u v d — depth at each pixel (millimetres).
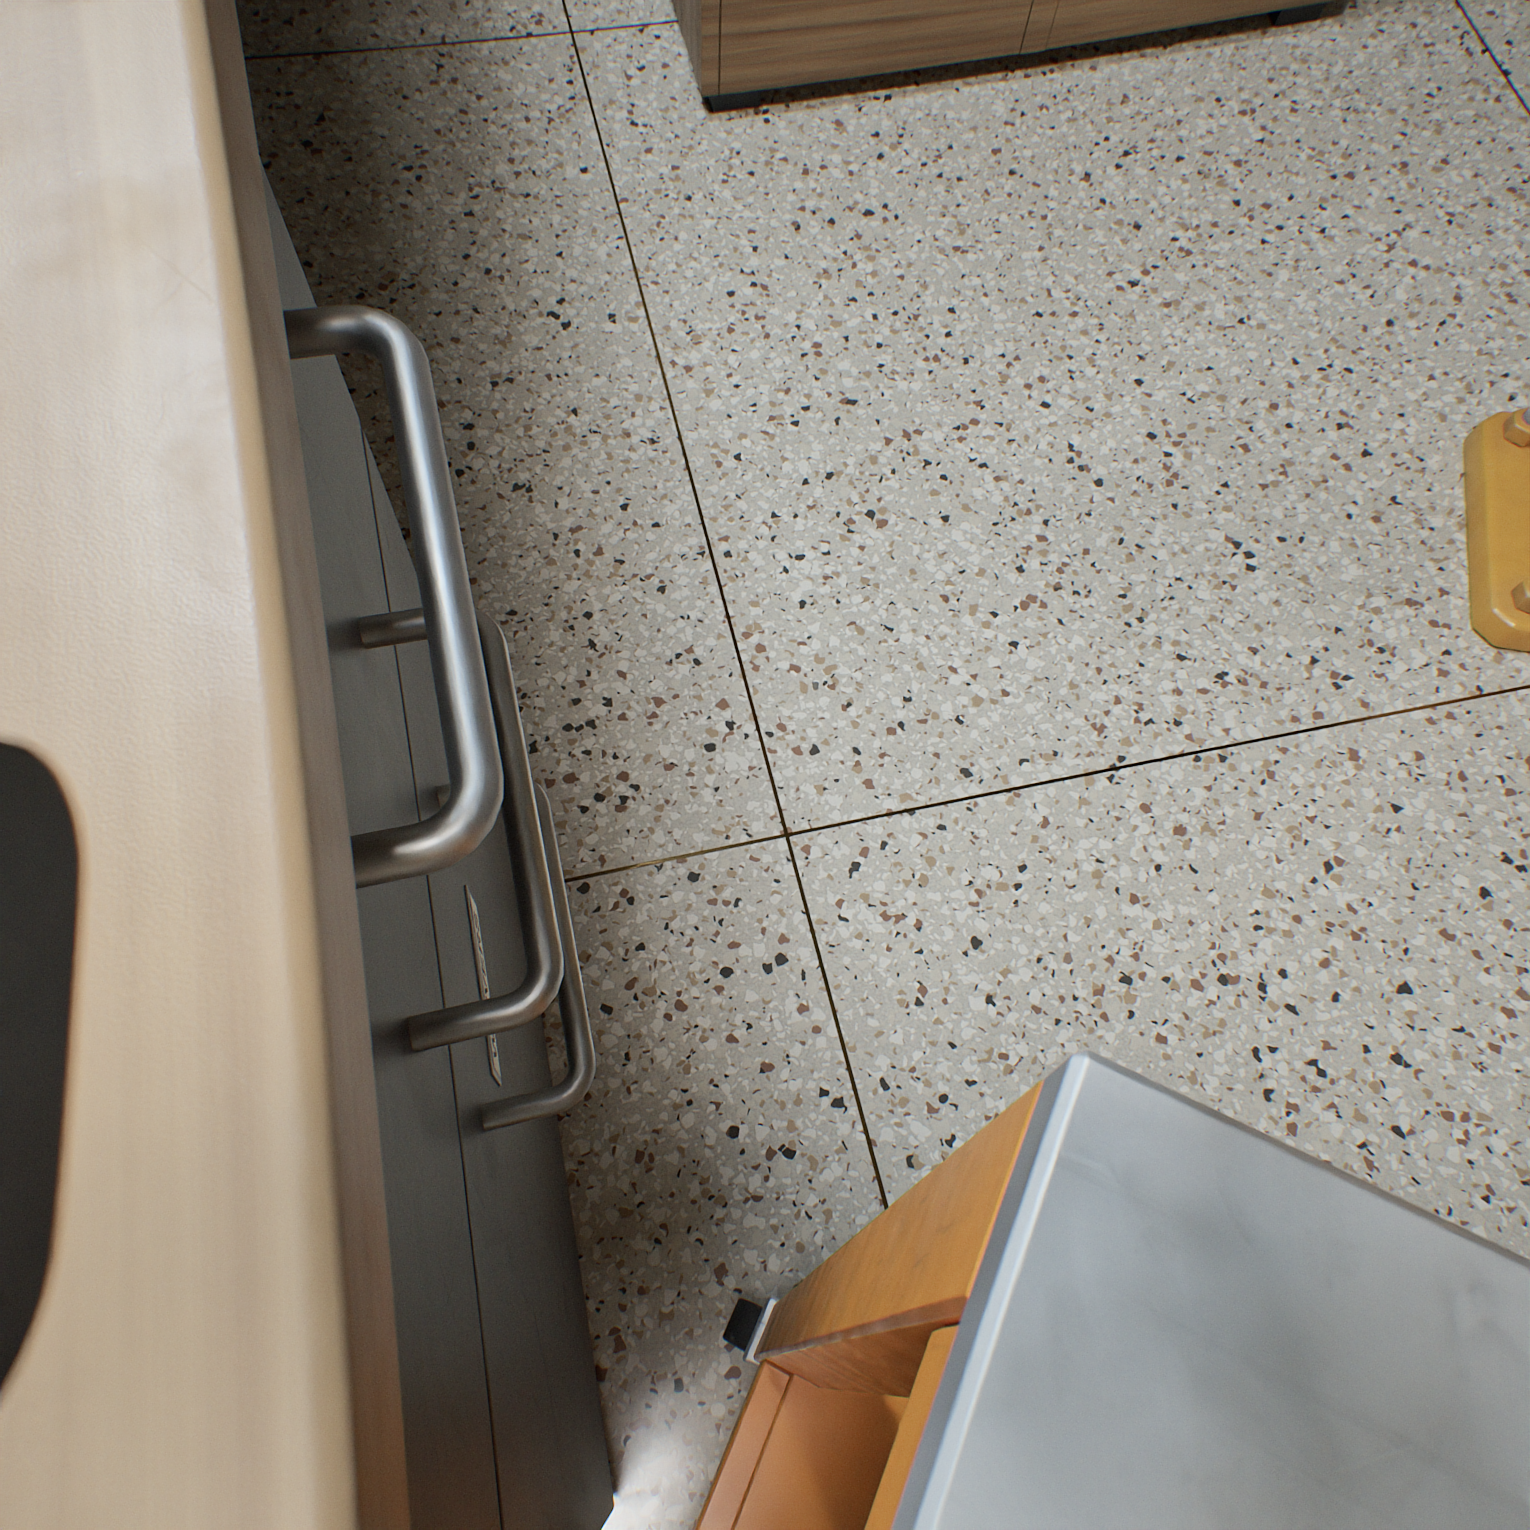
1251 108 1324
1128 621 1056
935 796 978
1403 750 1014
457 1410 310
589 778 970
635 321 1171
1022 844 964
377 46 1302
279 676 153
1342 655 1050
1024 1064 891
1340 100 1333
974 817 971
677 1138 858
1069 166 1281
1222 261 1235
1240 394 1166
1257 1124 883
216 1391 120
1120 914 943
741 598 1048
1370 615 1068
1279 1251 143
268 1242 125
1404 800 995
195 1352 121
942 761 991
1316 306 1214
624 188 1241
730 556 1065
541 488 1086
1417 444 1148
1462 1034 918
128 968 136
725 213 1234
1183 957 931
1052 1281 140
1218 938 939
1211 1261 142
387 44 1304
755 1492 582
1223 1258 142
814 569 1064
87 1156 128
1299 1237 143
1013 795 981
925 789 980
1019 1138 163
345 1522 117
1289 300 1216
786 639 1033
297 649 160
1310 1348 139
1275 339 1195
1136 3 1286
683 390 1140
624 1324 809
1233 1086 893
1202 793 990
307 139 1243
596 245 1208
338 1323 124
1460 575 1089
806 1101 873
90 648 152
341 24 1311
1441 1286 142
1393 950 942
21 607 154
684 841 951
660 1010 895
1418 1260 143
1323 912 952
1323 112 1325
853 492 1100
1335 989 927
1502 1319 141
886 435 1129
